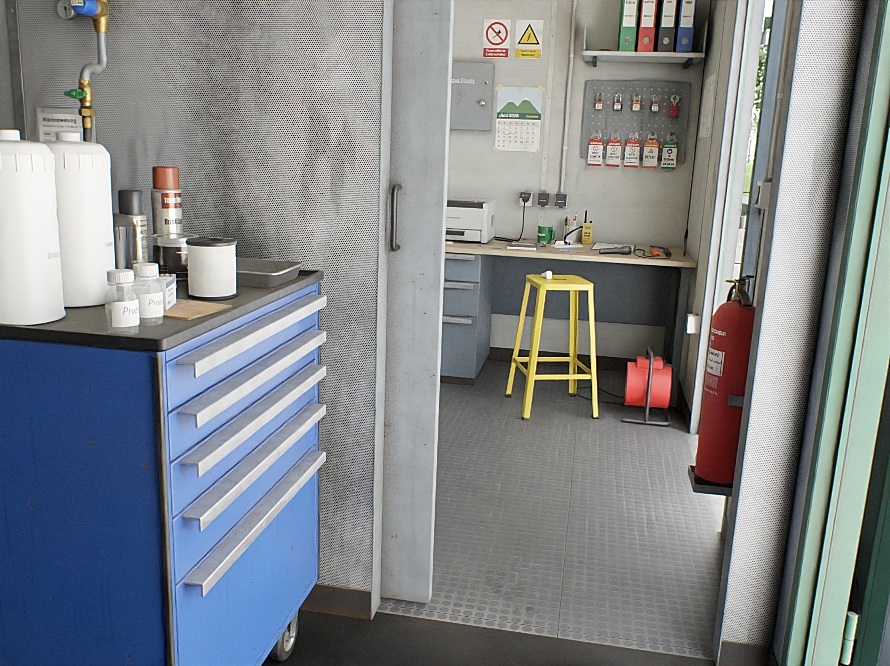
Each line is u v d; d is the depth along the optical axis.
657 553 2.560
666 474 3.197
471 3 4.406
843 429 1.652
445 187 1.965
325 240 1.941
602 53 4.051
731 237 3.456
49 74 1.984
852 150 1.633
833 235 1.717
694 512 2.866
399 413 2.100
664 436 3.629
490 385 4.305
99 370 1.203
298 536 1.850
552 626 2.144
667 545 2.615
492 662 1.984
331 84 1.858
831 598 1.748
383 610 2.187
